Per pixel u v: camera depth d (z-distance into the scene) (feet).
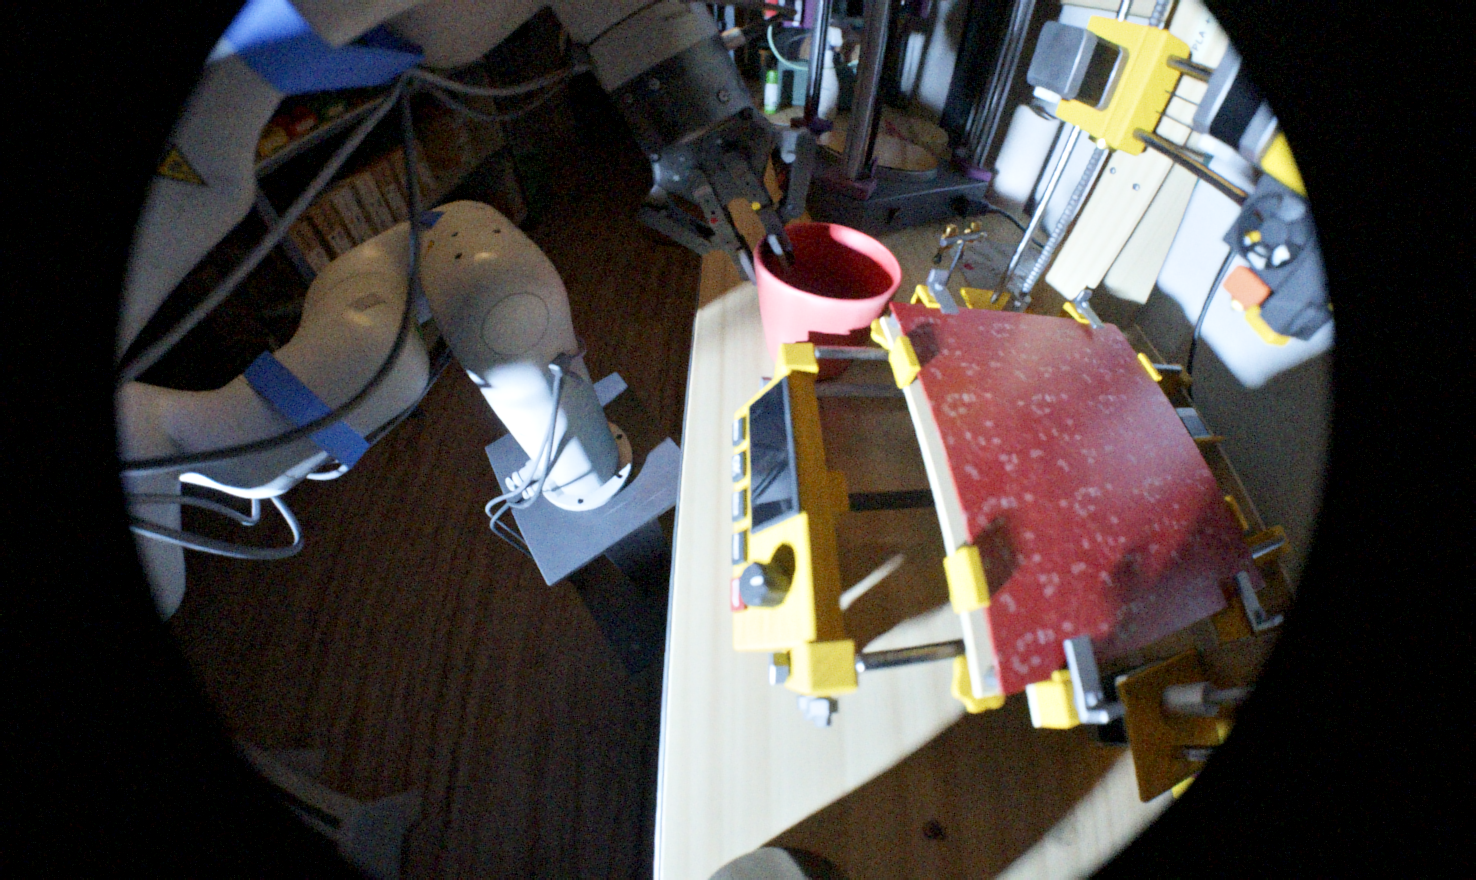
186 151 0.186
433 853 1.387
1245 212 0.233
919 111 3.167
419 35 0.357
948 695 0.567
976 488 0.507
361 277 0.708
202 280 2.051
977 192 1.661
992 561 0.437
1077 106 0.559
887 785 0.475
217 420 0.439
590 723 2.188
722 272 1.373
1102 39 0.398
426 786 1.699
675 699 0.588
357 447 0.661
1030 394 0.618
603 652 2.531
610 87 0.585
